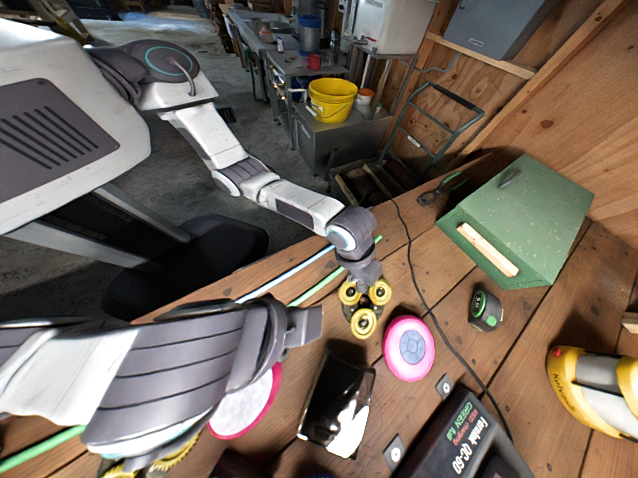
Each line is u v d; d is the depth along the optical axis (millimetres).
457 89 1151
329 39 1752
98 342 172
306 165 1660
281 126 1986
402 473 277
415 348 354
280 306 216
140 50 340
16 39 236
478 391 359
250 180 451
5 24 258
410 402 336
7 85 223
